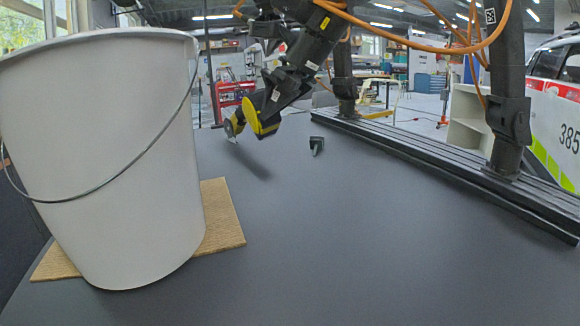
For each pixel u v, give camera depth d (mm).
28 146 131
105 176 172
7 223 426
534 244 218
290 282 243
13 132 123
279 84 305
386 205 369
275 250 294
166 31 176
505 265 205
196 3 6368
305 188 446
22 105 117
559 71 981
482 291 184
